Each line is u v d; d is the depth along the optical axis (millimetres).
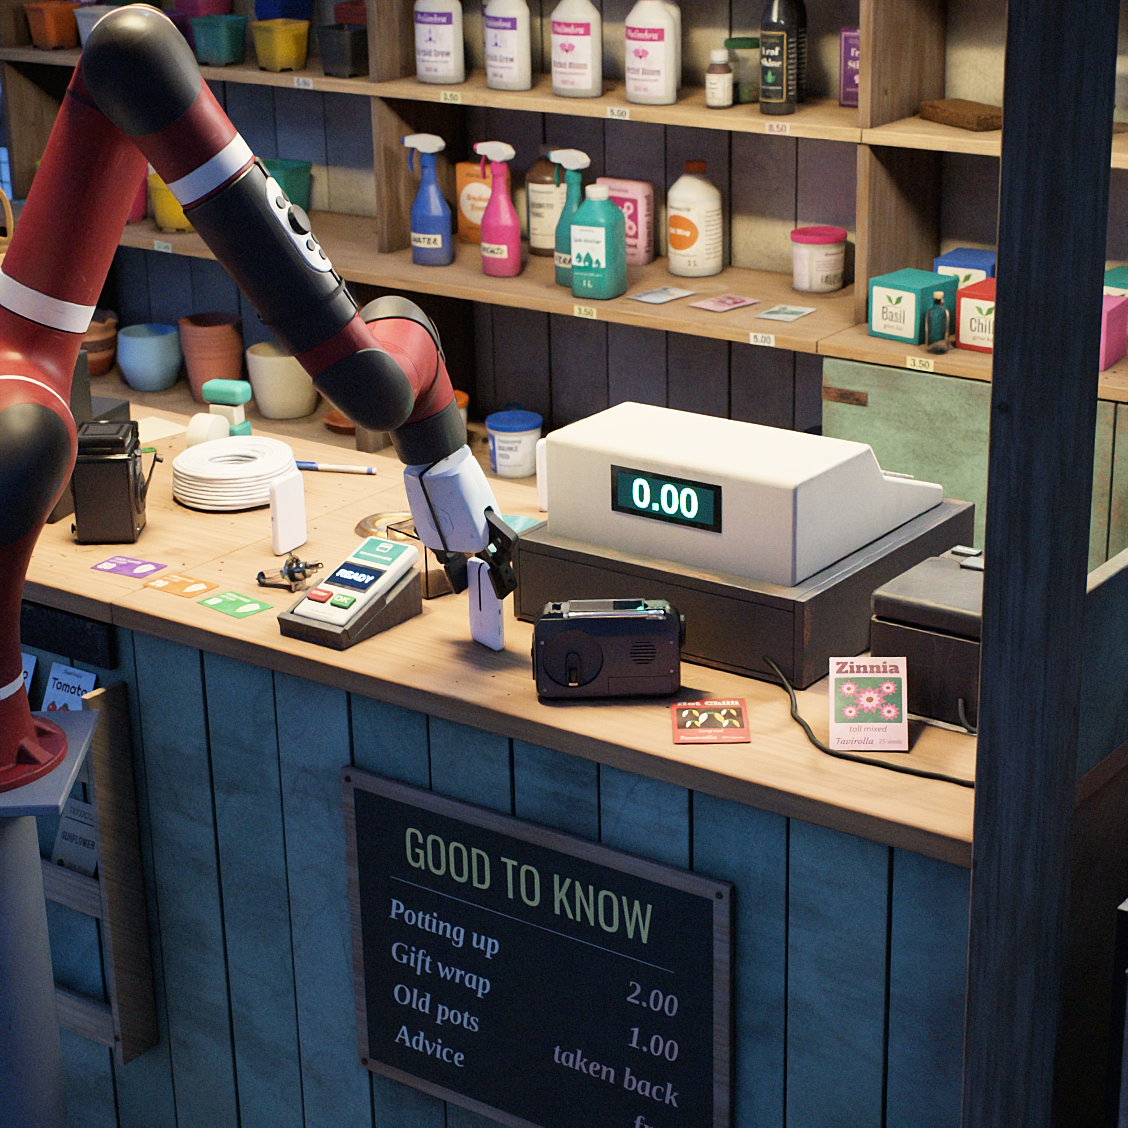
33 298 2479
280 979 2976
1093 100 1920
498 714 2572
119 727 2989
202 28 4949
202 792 2957
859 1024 2436
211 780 2946
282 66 4861
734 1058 2556
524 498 3249
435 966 2775
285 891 2920
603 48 4692
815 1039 2477
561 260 4496
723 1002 2522
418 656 2716
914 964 2374
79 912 3184
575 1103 2701
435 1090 2839
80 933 3197
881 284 4066
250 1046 3051
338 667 2700
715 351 4741
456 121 4918
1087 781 2390
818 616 2591
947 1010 2366
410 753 2717
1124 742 2455
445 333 5021
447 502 2627
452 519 2638
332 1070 2964
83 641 2990
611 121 4732
